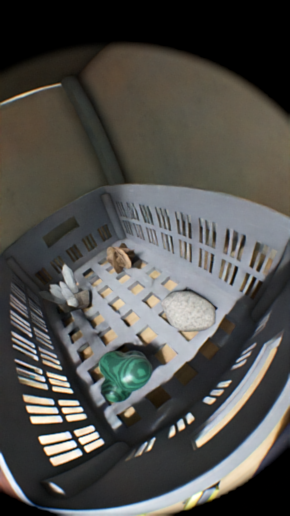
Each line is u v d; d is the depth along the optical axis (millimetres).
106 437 116
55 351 222
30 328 200
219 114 93
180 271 271
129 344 213
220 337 166
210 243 180
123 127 281
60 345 250
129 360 150
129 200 274
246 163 137
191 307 173
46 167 359
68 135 323
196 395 129
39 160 332
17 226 410
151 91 125
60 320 291
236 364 110
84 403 160
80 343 241
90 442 90
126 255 283
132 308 255
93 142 349
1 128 183
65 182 424
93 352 222
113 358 161
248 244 124
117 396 136
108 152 374
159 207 222
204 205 148
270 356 113
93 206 327
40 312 293
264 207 82
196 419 71
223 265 254
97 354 218
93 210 332
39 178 369
